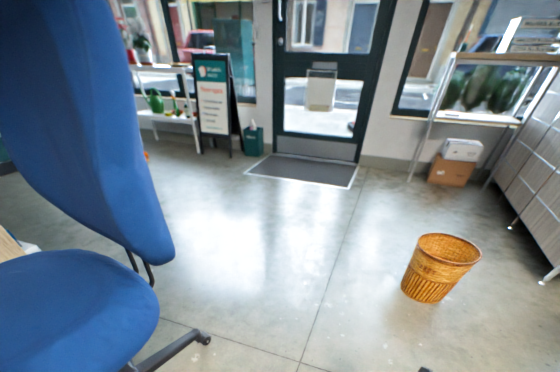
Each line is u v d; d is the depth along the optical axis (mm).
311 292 1361
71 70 310
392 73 2292
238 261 1545
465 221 1976
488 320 1243
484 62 1844
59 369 422
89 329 462
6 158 2403
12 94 448
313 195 2272
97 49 307
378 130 2621
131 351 511
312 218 1960
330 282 1423
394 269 1520
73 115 371
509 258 1627
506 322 1236
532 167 1835
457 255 1277
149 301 568
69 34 296
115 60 323
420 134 2529
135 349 520
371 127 2623
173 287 1366
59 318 471
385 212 2059
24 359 409
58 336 442
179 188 2322
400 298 1341
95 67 311
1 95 456
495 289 1409
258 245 1675
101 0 305
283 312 1253
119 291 532
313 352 1090
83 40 299
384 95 2415
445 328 1201
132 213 416
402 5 2004
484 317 1256
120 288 538
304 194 2283
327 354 1085
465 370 1043
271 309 1266
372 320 1227
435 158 2517
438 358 1082
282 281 1420
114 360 482
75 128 393
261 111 2860
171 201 2124
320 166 2832
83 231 1756
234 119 2922
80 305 495
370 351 1100
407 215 2029
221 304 1283
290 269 1499
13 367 399
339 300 1321
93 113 327
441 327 1205
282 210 2047
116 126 347
